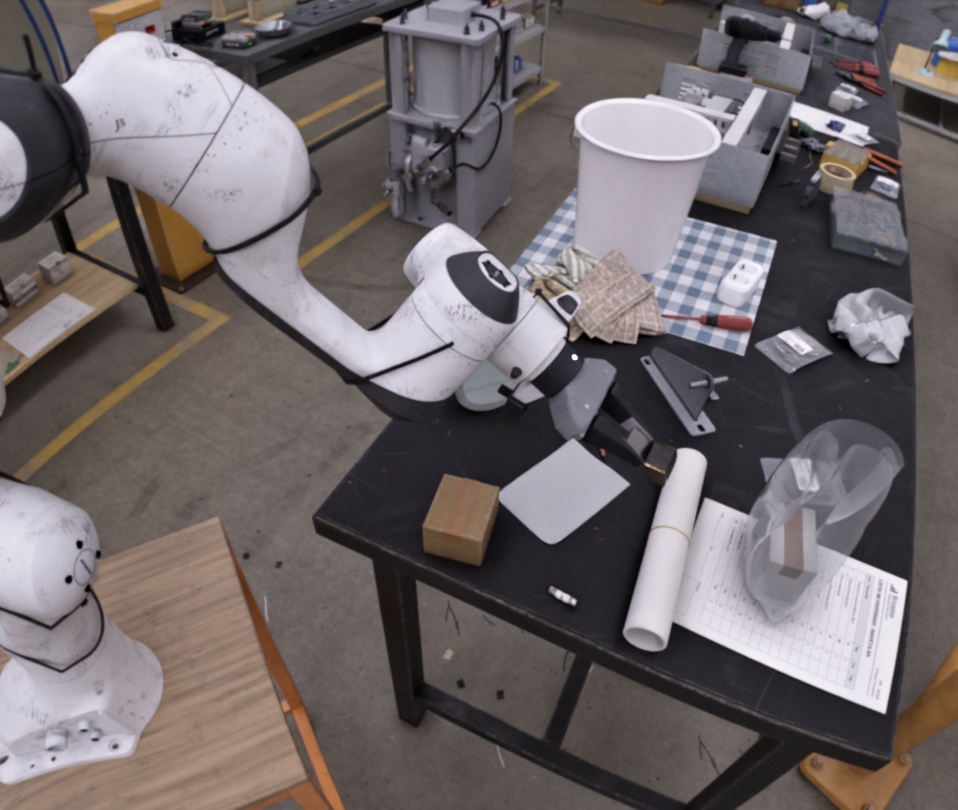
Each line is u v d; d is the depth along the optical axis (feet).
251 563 5.870
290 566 5.868
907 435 3.474
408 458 3.205
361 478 3.106
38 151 1.177
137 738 2.327
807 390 3.688
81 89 1.305
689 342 3.943
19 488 1.648
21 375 7.404
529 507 3.028
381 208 10.395
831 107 7.033
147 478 6.471
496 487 2.857
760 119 6.080
